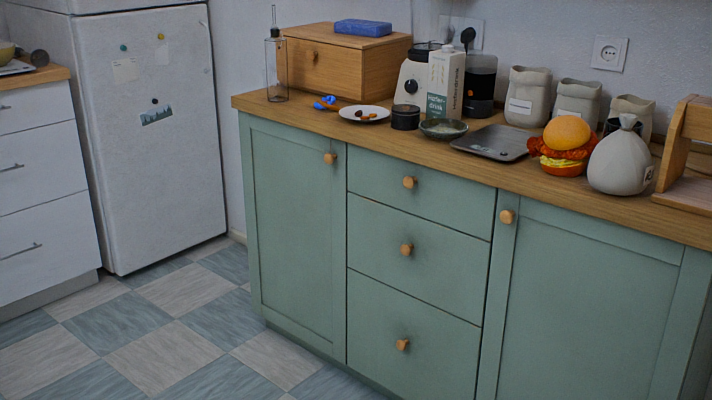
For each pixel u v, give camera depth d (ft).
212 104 8.902
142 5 7.702
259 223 6.906
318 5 7.227
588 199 4.200
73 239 8.009
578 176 4.534
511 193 4.659
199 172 9.060
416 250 5.465
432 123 5.434
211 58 8.501
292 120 5.893
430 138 5.260
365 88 6.028
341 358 6.653
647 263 4.164
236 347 7.429
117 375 6.967
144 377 6.941
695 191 4.177
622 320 4.410
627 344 4.441
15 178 7.252
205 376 6.965
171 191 8.783
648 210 4.027
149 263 8.842
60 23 7.426
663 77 5.051
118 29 7.552
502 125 5.404
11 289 7.579
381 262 5.799
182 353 7.320
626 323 4.397
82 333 7.648
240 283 8.698
